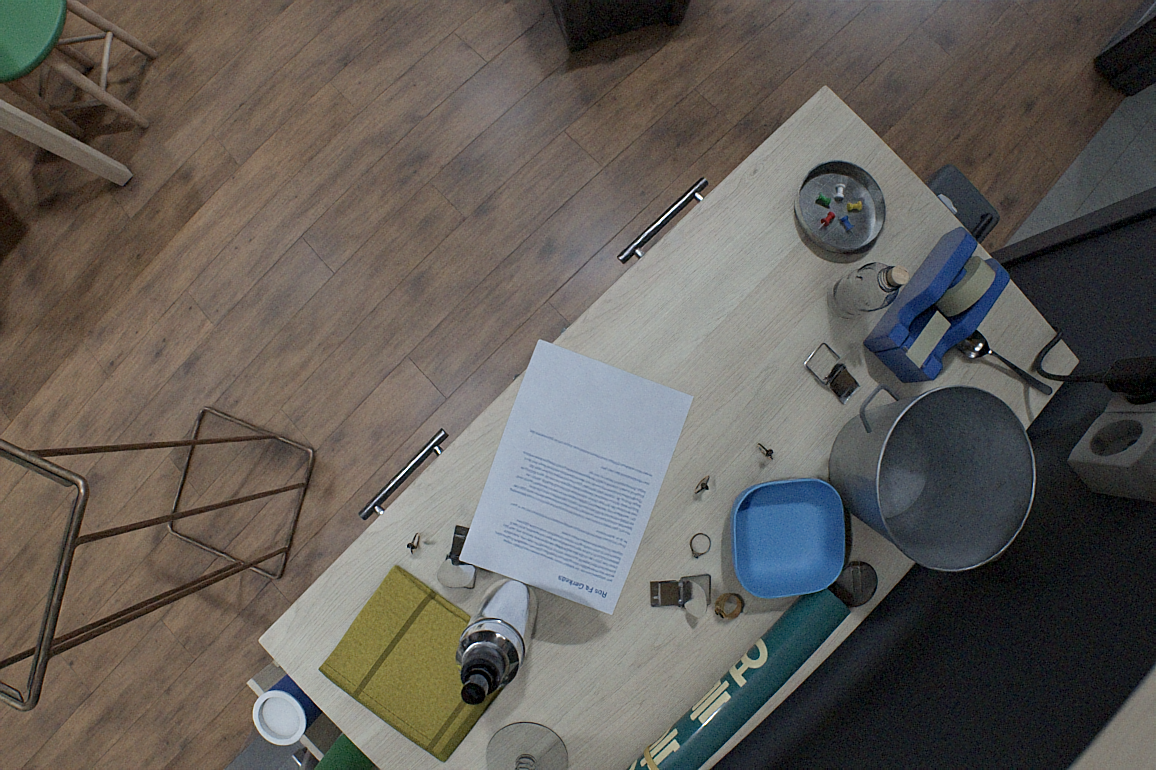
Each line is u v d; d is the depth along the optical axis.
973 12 1.351
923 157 1.324
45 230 1.312
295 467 1.278
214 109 1.331
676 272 0.494
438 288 1.302
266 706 0.607
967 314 0.434
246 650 1.251
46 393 1.287
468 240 1.309
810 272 0.495
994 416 0.384
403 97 1.331
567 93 1.331
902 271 0.393
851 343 0.491
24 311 1.299
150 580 1.260
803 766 0.404
